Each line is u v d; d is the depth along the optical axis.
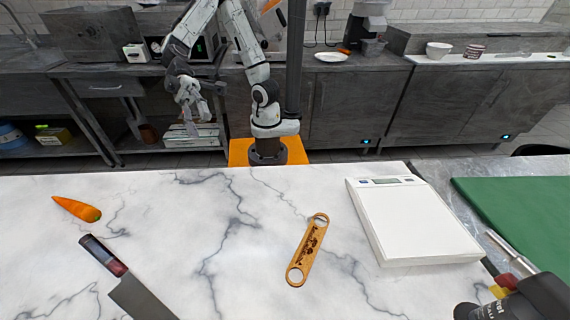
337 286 0.385
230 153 0.910
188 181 0.586
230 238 0.457
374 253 0.431
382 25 1.461
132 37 1.594
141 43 1.451
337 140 1.908
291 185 0.574
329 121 1.708
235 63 1.464
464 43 1.547
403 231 0.429
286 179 0.591
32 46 1.755
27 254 0.432
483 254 0.393
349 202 0.530
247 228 0.475
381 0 1.456
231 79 1.437
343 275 0.400
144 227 0.478
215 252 0.434
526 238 0.439
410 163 0.646
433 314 0.353
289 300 0.369
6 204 0.528
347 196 0.544
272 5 1.250
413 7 1.792
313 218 0.485
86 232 0.469
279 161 0.802
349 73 1.454
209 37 1.391
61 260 0.422
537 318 0.250
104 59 1.442
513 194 0.529
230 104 1.560
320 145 1.936
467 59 1.487
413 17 1.841
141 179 0.592
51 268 0.411
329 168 0.625
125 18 1.521
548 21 2.715
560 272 0.389
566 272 0.389
